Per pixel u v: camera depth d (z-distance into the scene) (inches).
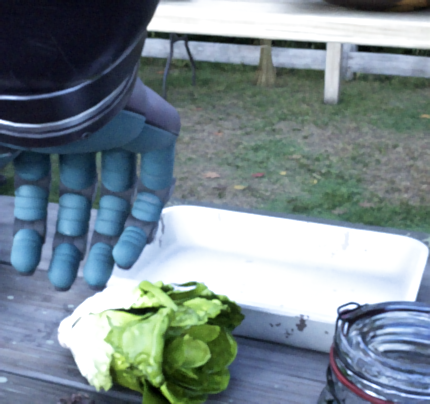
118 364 20.95
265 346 24.86
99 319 21.66
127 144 10.91
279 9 23.68
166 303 20.35
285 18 22.50
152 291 20.85
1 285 28.67
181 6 24.20
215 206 132.38
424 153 160.97
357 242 29.56
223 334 22.00
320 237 30.03
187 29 23.65
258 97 205.20
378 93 209.81
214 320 22.66
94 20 7.32
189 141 168.04
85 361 21.96
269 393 22.50
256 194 136.87
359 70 222.74
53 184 140.84
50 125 8.72
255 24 22.86
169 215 31.48
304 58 227.12
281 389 22.68
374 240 29.32
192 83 216.96
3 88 7.85
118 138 10.00
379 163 154.70
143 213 13.88
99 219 14.45
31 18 7.29
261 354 24.42
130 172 14.05
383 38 21.72
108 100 8.93
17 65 7.59
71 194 14.63
